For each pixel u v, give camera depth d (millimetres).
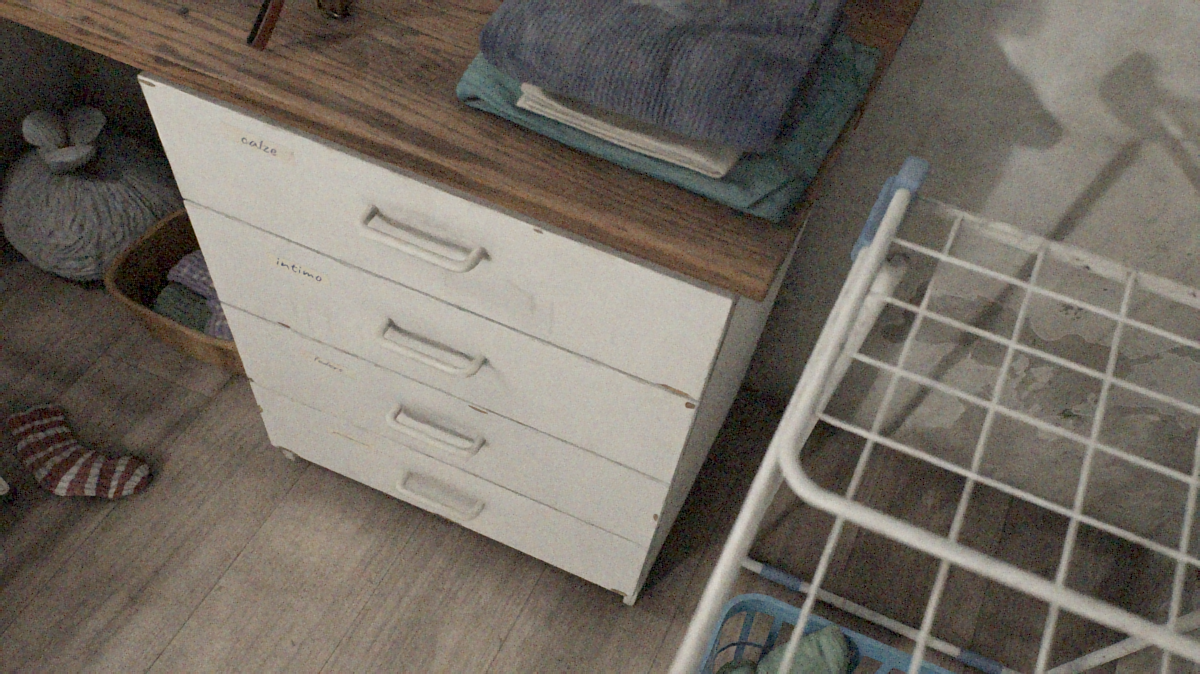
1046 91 1157
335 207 1012
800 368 1706
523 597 1545
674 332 947
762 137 796
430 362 1108
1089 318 1383
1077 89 1141
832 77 964
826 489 1697
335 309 1171
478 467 1346
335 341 1232
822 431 1762
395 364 1217
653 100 804
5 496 1548
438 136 890
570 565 1476
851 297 736
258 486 1615
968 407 1616
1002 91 1178
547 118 891
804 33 864
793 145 911
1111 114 1148
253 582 1525
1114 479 1612
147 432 1654
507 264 970
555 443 1209
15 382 1687
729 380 1348
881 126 1278
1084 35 1092
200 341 1638
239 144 996
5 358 1711
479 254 960
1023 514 1702
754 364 1747
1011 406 1575
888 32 1026
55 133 1686
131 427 1657
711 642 1273
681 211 863
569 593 1554
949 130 1244
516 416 1196
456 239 972
